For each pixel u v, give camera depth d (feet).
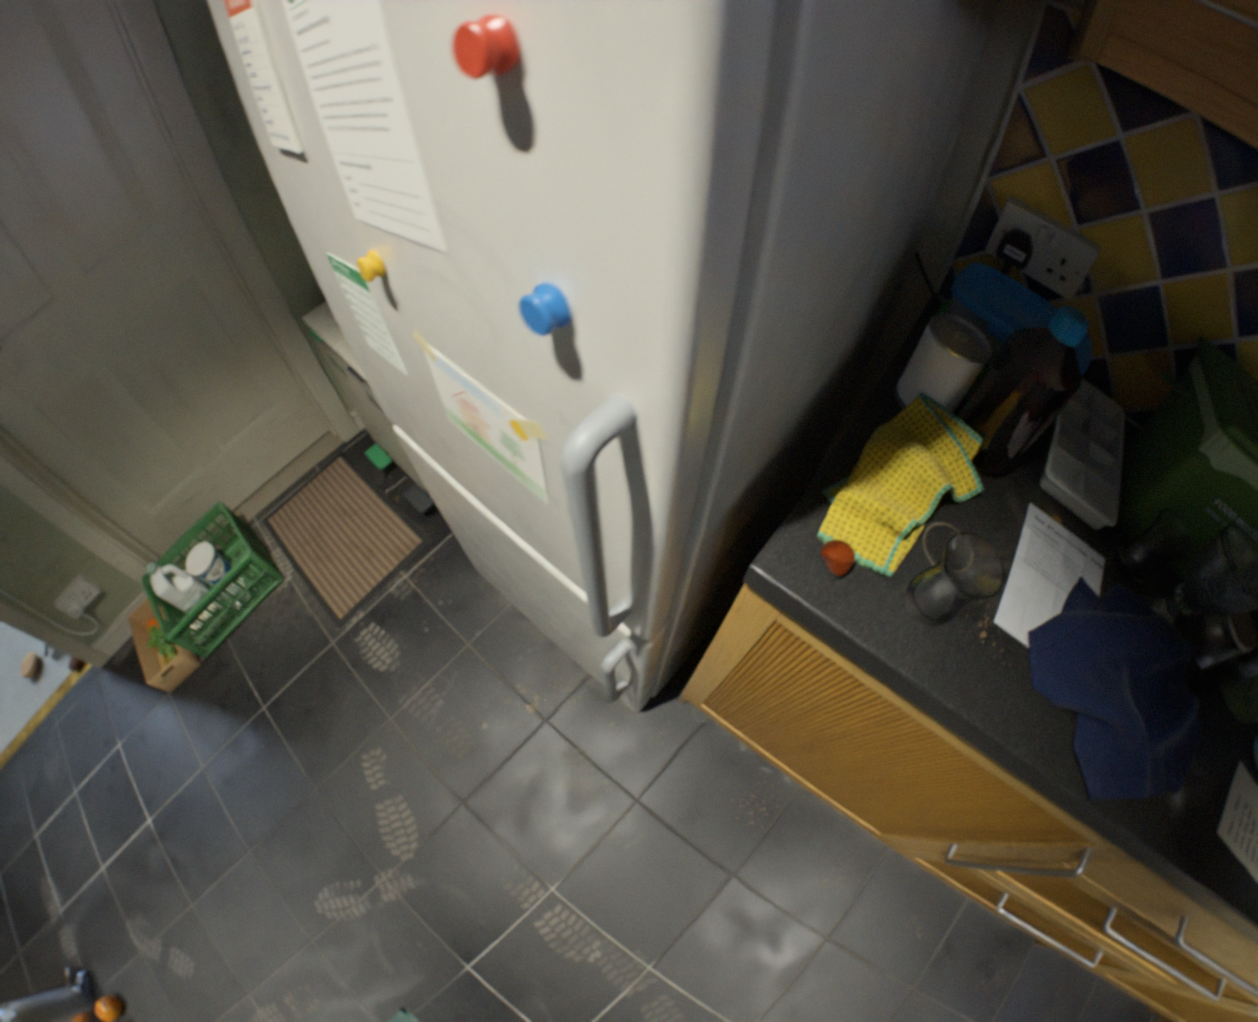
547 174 0.624
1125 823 0.841
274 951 2.528
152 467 3.980
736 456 1.256
